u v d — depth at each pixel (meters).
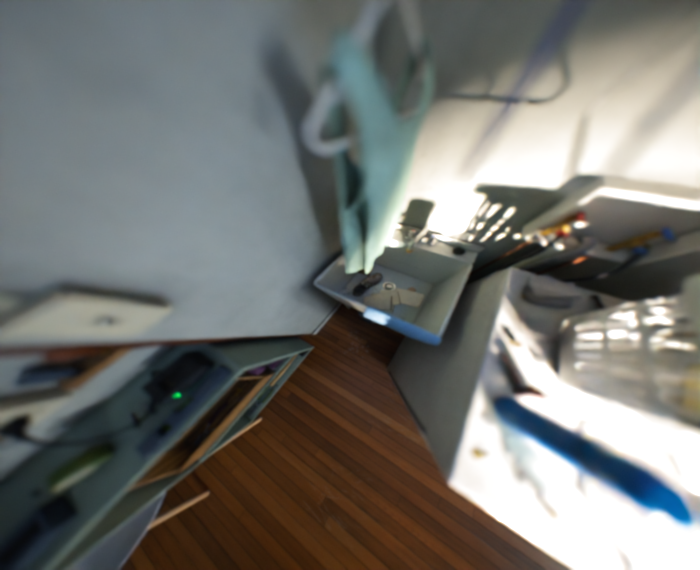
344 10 0.265
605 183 0.345
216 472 0.915
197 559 0.761
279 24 0.217
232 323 0.472
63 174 0.159
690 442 0.212
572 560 0.243
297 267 0.579
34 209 0.157
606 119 0.302
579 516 0.264
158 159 0.199
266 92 0.245
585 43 0.252
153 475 0.470
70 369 0.292
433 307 0.750
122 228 0.207
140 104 0.170
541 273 0.647
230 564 0.751
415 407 0.526
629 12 0.222
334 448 0.956
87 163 0.165
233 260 0.360
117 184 0.186
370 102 0.187
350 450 0.949
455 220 0.642
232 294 0.412
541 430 0.255
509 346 0.410
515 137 0.372
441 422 0.389
